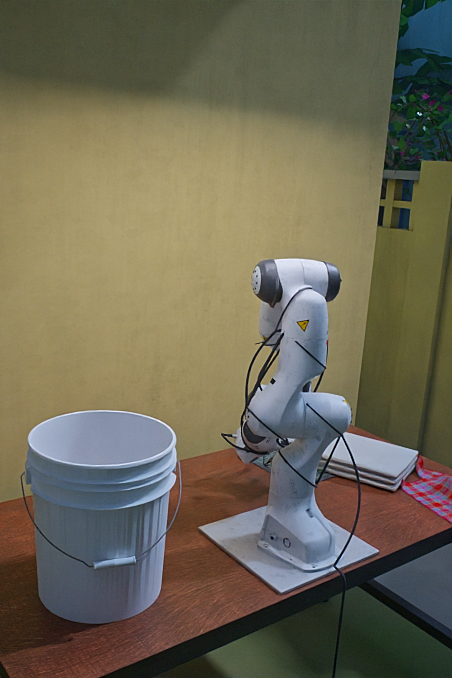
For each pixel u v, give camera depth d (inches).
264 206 88.34
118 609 53.68
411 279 157.64
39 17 65.52
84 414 60.19
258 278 63.09
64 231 72.23
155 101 75.26
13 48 64.72
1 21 63.48
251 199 86.75
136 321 80.37
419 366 158.30
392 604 95.04
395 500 77.66
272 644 96.47
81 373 77.44
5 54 64.40
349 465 81.77
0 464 73.85
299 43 85.71
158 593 57.49
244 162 84.72
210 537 66.71
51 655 49.70
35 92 66.97
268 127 85.77
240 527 68.85
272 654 94.43
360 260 102.22
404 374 162.01
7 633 51.72
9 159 66.94
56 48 67.23
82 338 76.49
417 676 91.72
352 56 91.76
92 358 77.87
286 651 95.20
